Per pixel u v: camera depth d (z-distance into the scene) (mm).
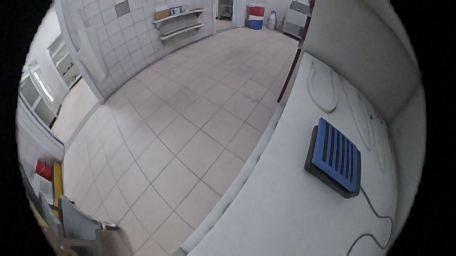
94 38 438
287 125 154
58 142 423
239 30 2018
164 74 1038
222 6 2667
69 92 1328
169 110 774
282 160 127
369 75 179
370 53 128
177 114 754
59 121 756
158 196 477
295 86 207
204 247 77
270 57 1264
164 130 687
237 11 1884
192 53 1285
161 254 305
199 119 732
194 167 571
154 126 703
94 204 358
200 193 501
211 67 1072
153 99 842
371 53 123
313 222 81
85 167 481
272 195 106
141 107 799
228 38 1631
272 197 105
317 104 178
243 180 429
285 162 126
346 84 257
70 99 1101
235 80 953
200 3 1142
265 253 70
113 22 516
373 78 166
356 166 81
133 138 650
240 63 1125
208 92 867
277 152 133
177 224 411
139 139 648
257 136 668
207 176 547
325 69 288
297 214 91
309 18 258
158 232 374
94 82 674
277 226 87
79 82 1511
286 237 78
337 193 93
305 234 75
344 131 147
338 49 244
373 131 144
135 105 815
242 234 85
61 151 439
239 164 581
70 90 1424
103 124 712
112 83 881
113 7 404
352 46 185
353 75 249
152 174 537
